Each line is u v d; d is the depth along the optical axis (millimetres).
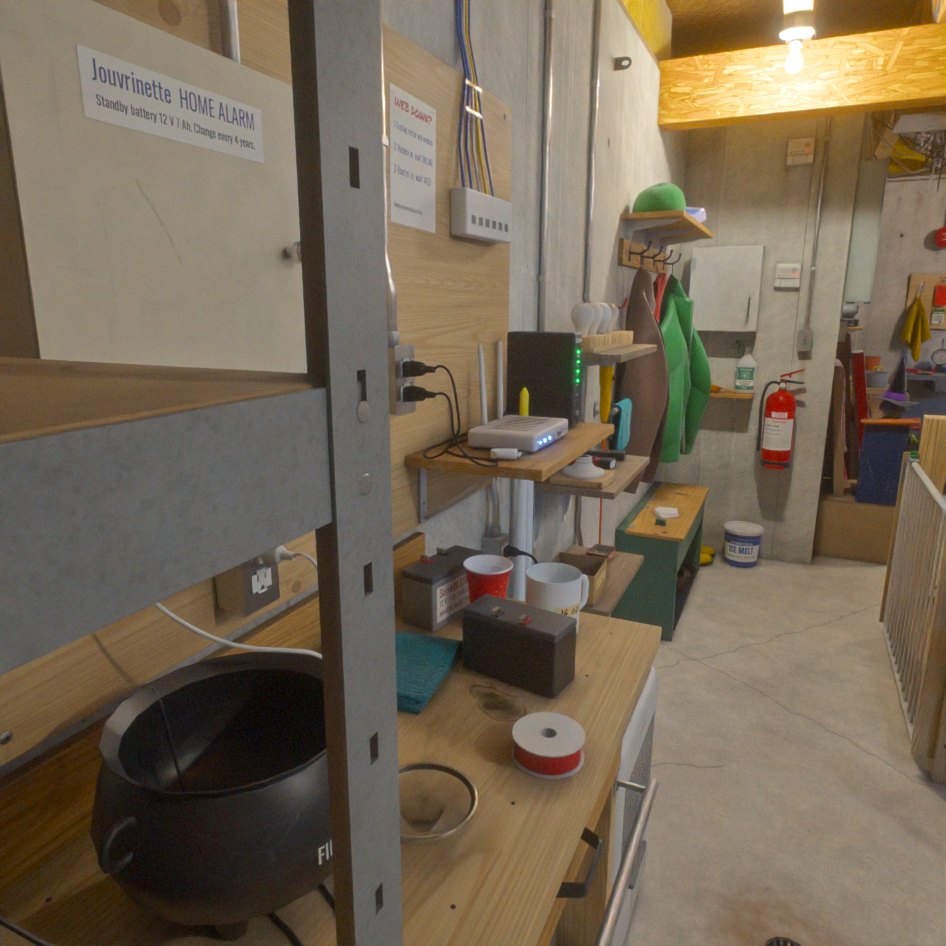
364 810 291
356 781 283
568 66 1828
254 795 530
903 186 5199
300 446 232
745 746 2231
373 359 264
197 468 193
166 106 595
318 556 306
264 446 216
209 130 640
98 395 212
